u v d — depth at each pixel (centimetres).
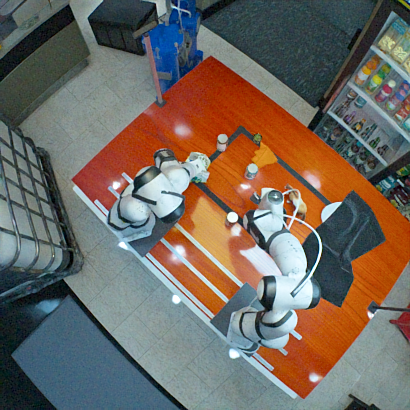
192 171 137.3
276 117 181.4
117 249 239.5
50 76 250.8
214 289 155.9
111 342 221.9
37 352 217.1
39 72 236.2
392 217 166.2
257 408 208.6
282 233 106.6
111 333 223.6
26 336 221.0
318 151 176.0
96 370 215.4
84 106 271.4
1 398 202.2
